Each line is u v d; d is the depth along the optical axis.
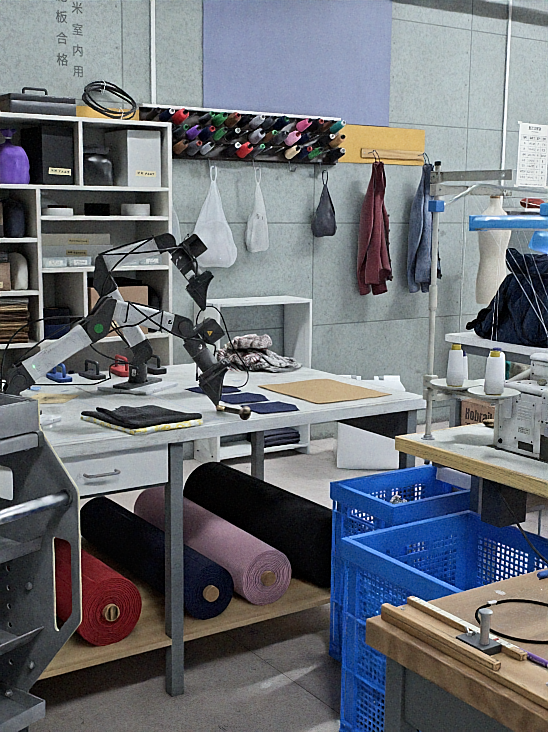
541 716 1.323
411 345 6.361
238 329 5.610
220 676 2.987
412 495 3.280
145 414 2.812
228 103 5.364
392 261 6.174
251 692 2.891
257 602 3.064
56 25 4.788
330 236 5.880
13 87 4.714
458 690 1.455
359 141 5.897
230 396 3.187
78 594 1.950
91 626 2.747
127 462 2.673
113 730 2.673
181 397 3.180
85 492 2.616
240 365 3.725
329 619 3.409
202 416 2.896
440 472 3.209
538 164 6.779
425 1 6.034
